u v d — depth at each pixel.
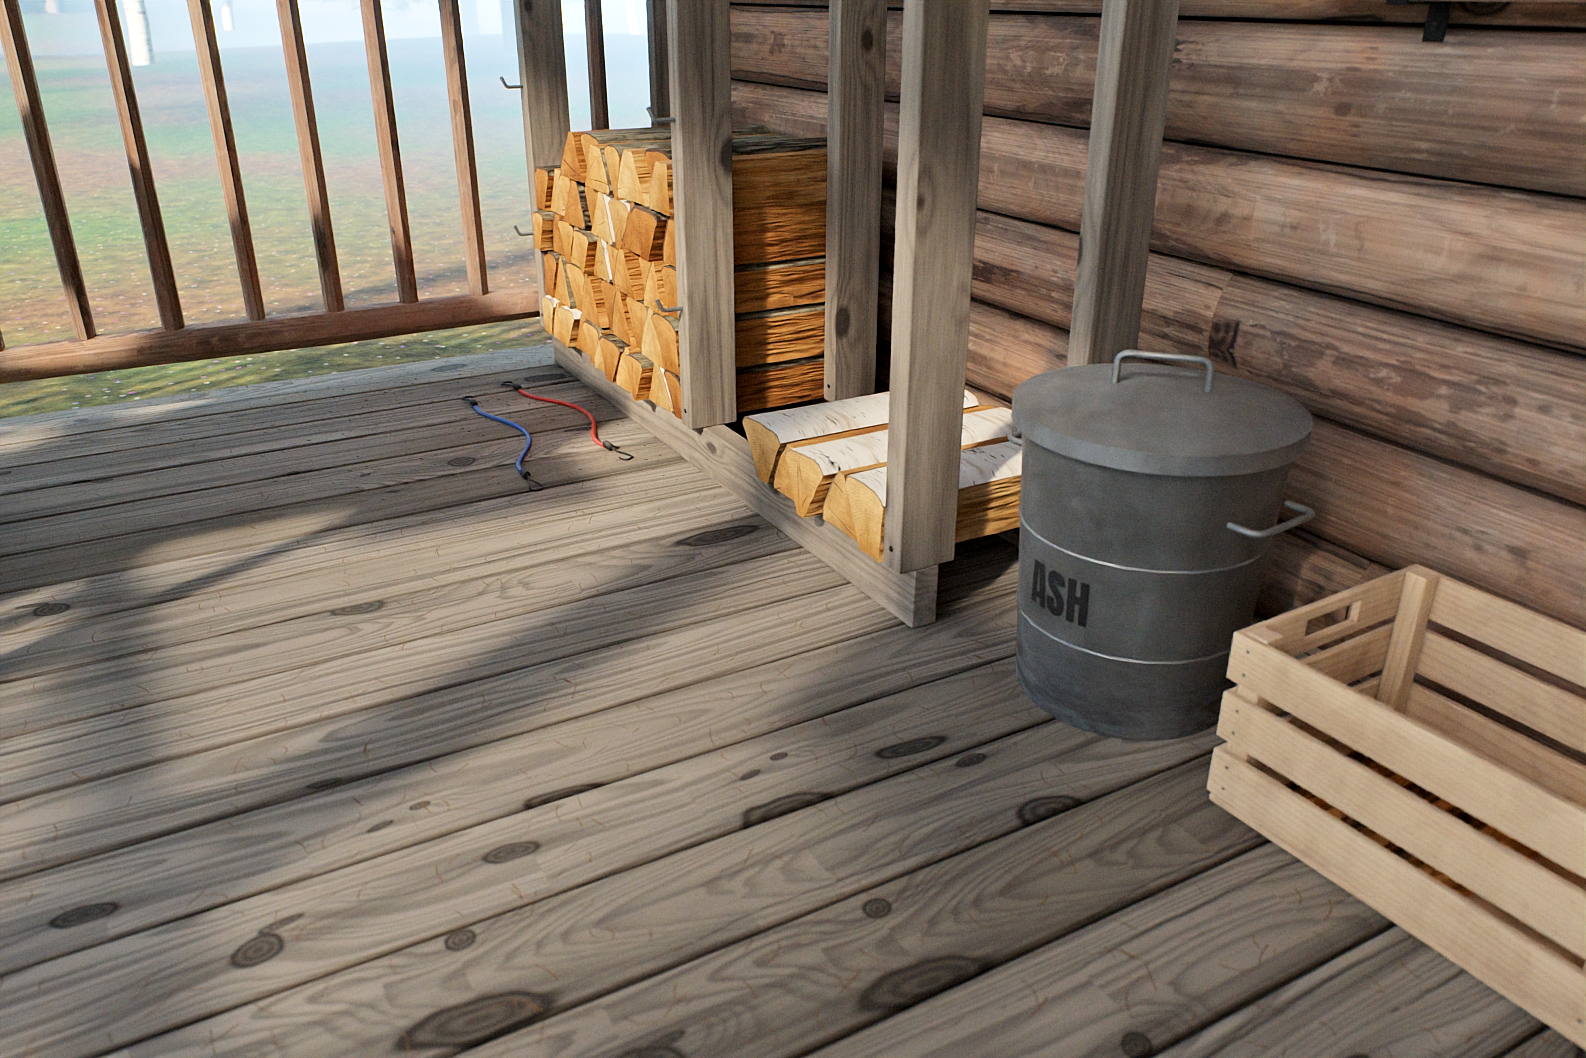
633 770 1.327
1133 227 1.551
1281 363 1.512
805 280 2.131
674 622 1.635
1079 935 1.098
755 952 1.078
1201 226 1.575
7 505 1.995
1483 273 1.260
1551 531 1.264
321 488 2.066
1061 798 1.283
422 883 1.159
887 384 2.315
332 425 2.361
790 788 1.298
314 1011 1.014
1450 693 1.398
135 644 1.577
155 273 2.336
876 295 2.164
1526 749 1.262
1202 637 1.323
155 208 2.296
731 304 2.025
